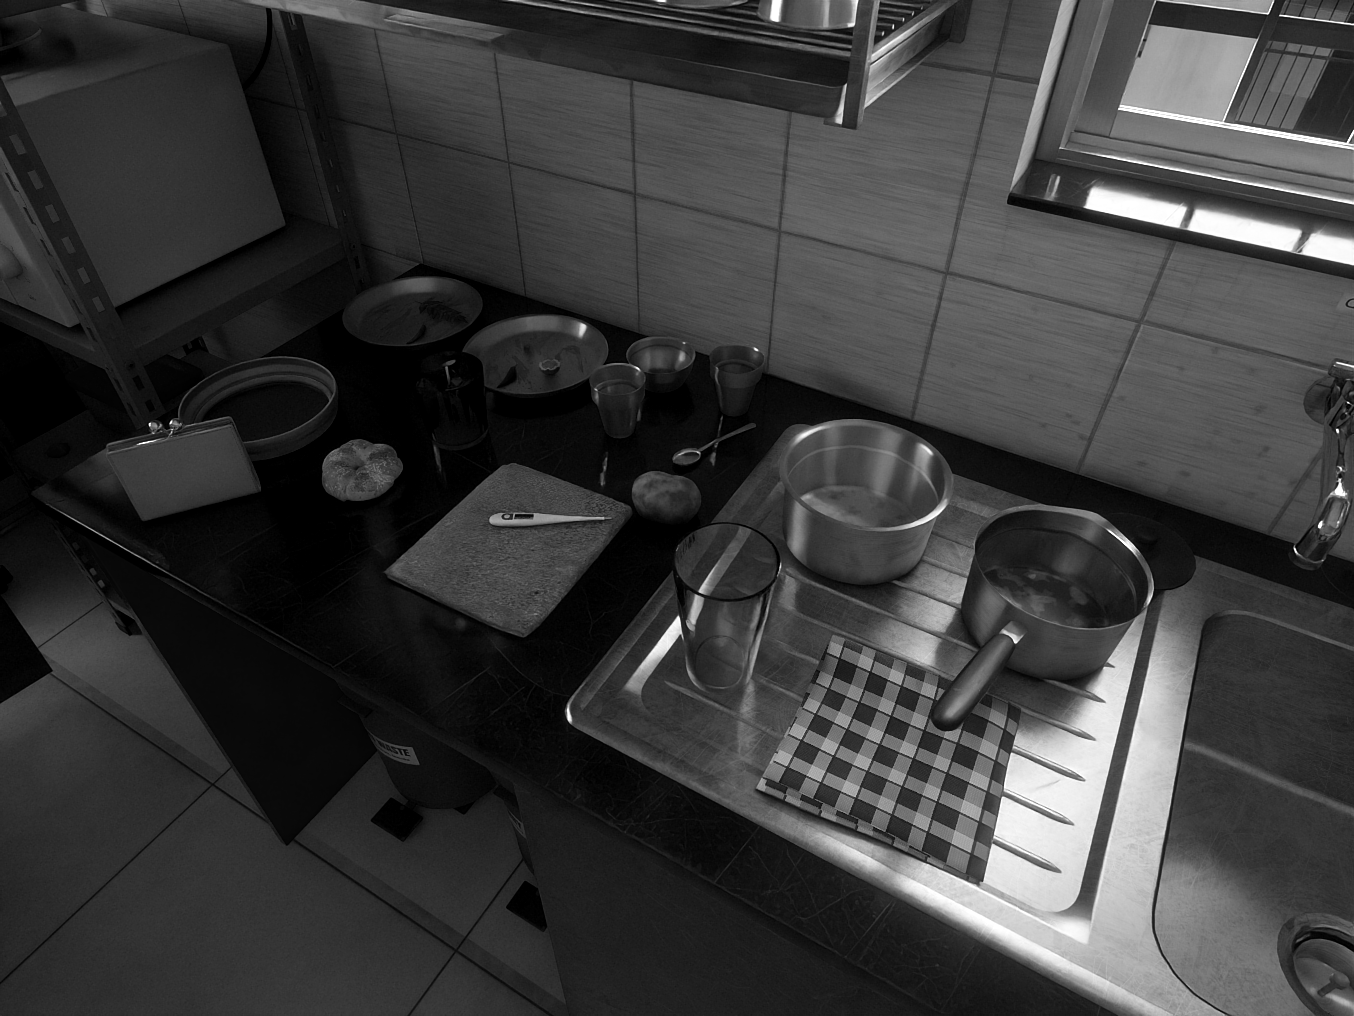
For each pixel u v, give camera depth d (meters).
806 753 0.731
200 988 1.392
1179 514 0.960
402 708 0.770
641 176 1.067
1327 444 0.763
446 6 0.859
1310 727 0.890
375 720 1.383
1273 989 0.791
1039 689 0.793
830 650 0.792
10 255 1.066
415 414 1.082
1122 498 0.978
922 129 0.867
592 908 0.899
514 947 1.441
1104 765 0.737
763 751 0.744
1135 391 0.916
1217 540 0.930
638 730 0.750
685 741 0.743
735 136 0.973
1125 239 0.833
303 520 0.942
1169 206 0.829
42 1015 1.362
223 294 1.216
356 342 1.202
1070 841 0.687
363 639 0.824
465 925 1.466
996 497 0.974
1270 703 0.898
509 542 0.901
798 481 0.951
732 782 0.715
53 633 1.915
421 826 1.594
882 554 0.845
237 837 1.576
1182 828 0.903
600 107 1.038
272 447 1.000
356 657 0.808
